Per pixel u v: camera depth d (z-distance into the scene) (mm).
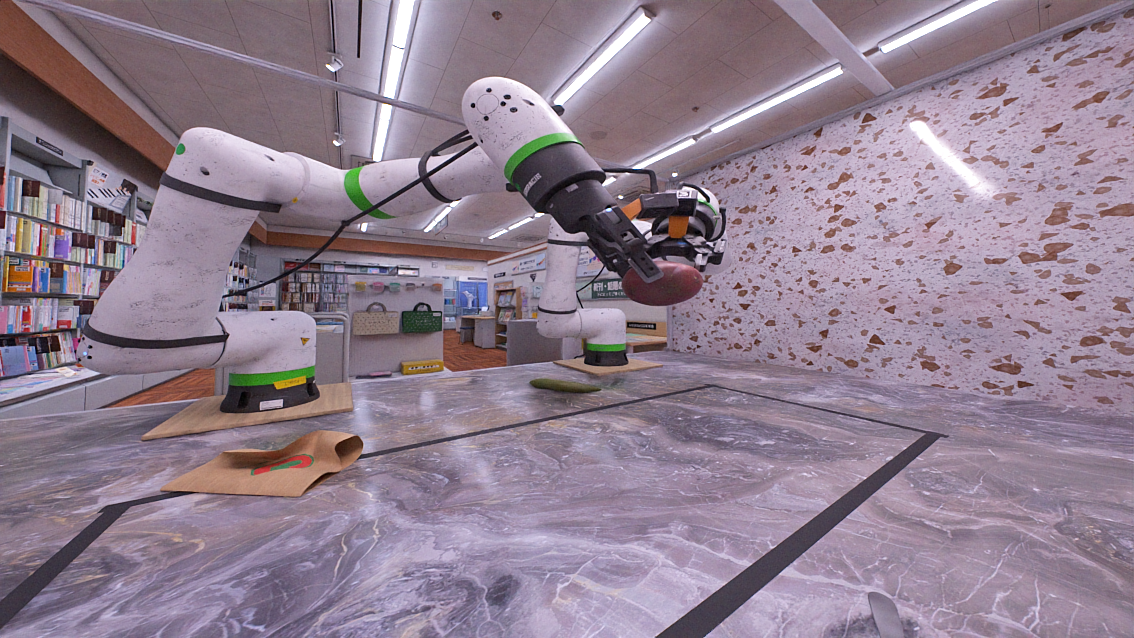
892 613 232
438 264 11116
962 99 861
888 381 953
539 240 10721
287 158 542
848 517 344
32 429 591
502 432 574
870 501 372
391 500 375
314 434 493
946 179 881
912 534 318
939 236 890
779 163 1223
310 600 248
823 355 1099
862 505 364
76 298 2857
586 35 2601
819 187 1118
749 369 1133
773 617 234
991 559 287
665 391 846
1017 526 329
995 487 400
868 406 719
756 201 1289
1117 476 425
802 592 254
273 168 516
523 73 3027
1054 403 739
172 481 402
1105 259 695
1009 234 796
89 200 3045
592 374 1054
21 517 345
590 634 222
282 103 3471
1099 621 231
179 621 231
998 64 814
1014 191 791
